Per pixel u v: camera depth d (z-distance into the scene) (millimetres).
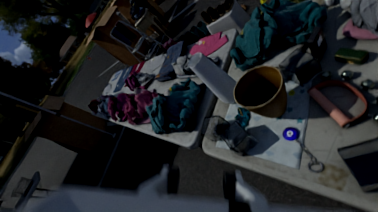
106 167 2803
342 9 602
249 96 599
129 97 1264
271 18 629
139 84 1670
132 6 3278
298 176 467
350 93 473
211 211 98
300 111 540
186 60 989
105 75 6928
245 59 759
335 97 493
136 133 2618
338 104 480
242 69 734
